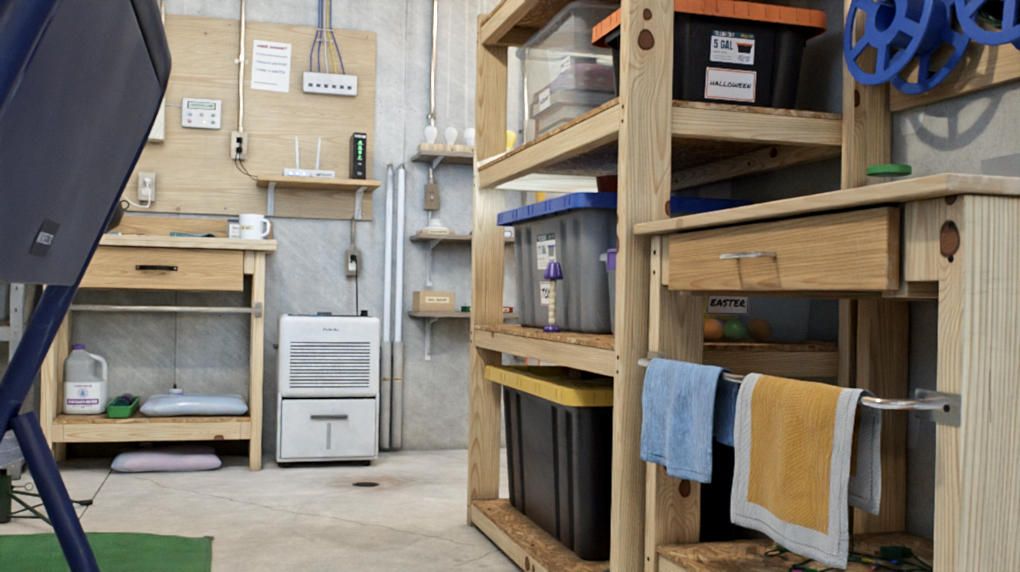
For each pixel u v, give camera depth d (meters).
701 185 2.643
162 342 3.945
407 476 3.607
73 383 3.601
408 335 4.216
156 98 0.740
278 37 4.050
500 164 2.605
